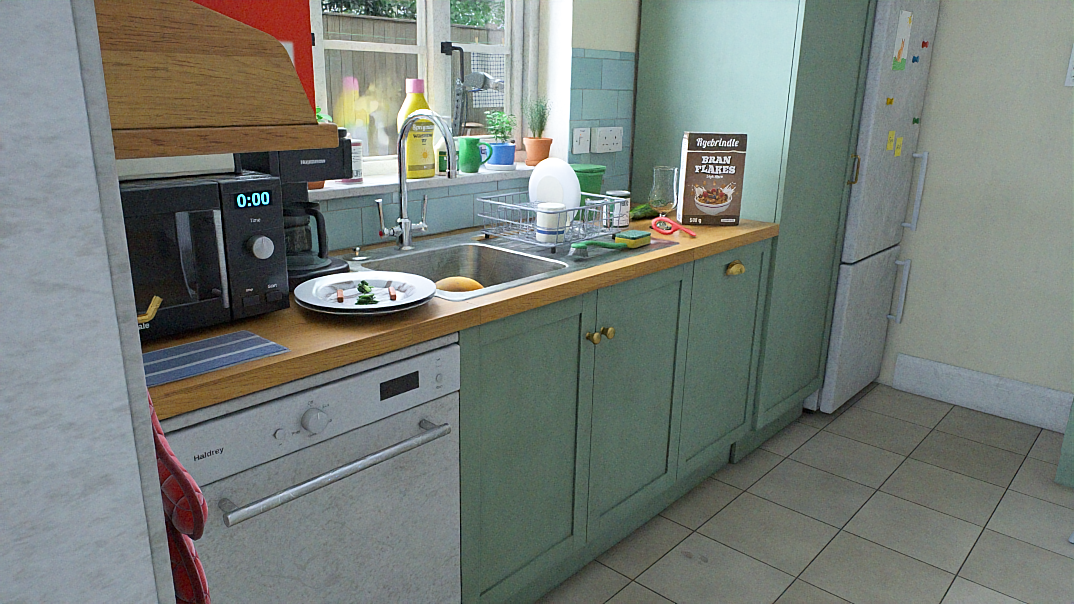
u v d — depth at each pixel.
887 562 2.214
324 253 1.545
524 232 2.113
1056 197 2.958
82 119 0.459
